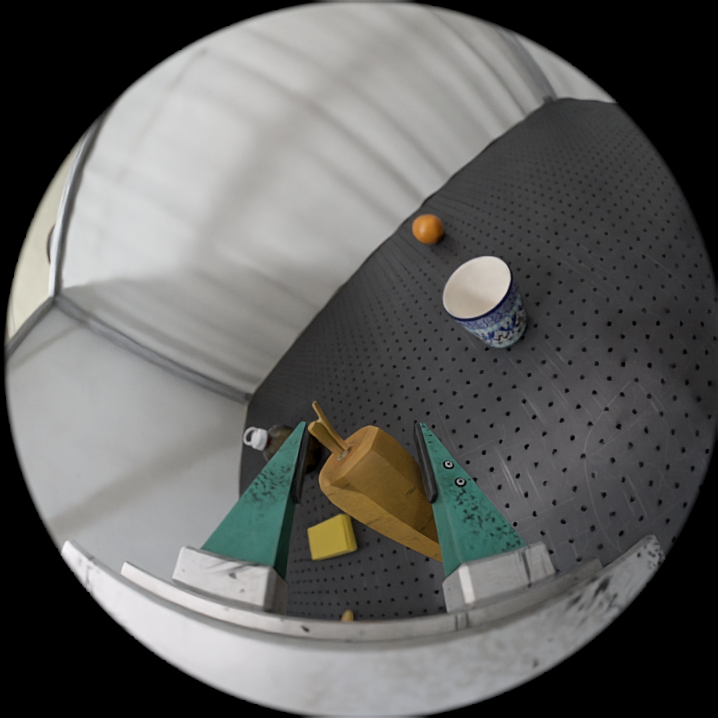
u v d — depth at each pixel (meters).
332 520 0.390
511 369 0.307
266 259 0.722
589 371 0.223
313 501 0.481
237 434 0.952
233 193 0.560
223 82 0.320
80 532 0.271
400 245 0.666
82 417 0.473
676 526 0.070
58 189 0.357
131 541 0.392
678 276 0.136
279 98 0.402
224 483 0.775
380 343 0.544
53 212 0.406
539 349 0.285
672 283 0.145
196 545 0.541
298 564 0.422
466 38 0.282
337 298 0.814
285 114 0.442
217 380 0.989
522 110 0.457
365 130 0.517
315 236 0.705
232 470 0.838
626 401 0.175
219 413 0.954
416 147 0.561
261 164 0.529
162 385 0.816
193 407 0.872
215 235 0.624
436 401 0.379
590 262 0.255
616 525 0.130
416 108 0.477
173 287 0.688
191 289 0.715
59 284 0.486
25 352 0.323
